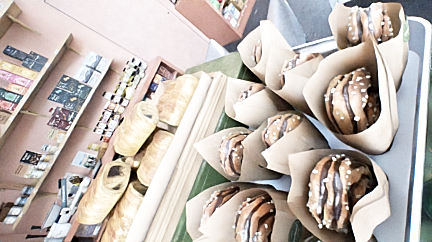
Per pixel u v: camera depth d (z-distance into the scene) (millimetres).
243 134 299
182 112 322
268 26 293
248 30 2572
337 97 176
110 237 277
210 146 290
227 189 292
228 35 2667
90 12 1921
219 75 334
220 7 2365
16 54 1472
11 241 1566
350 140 189
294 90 231
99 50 1990
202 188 322
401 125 252
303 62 240
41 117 1722
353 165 178
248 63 343
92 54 1807
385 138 195
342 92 177
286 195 236
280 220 195
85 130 1948
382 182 180
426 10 1050
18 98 1491
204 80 332
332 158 174
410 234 168
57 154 1654
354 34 205
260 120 293
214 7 2272
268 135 221
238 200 230
